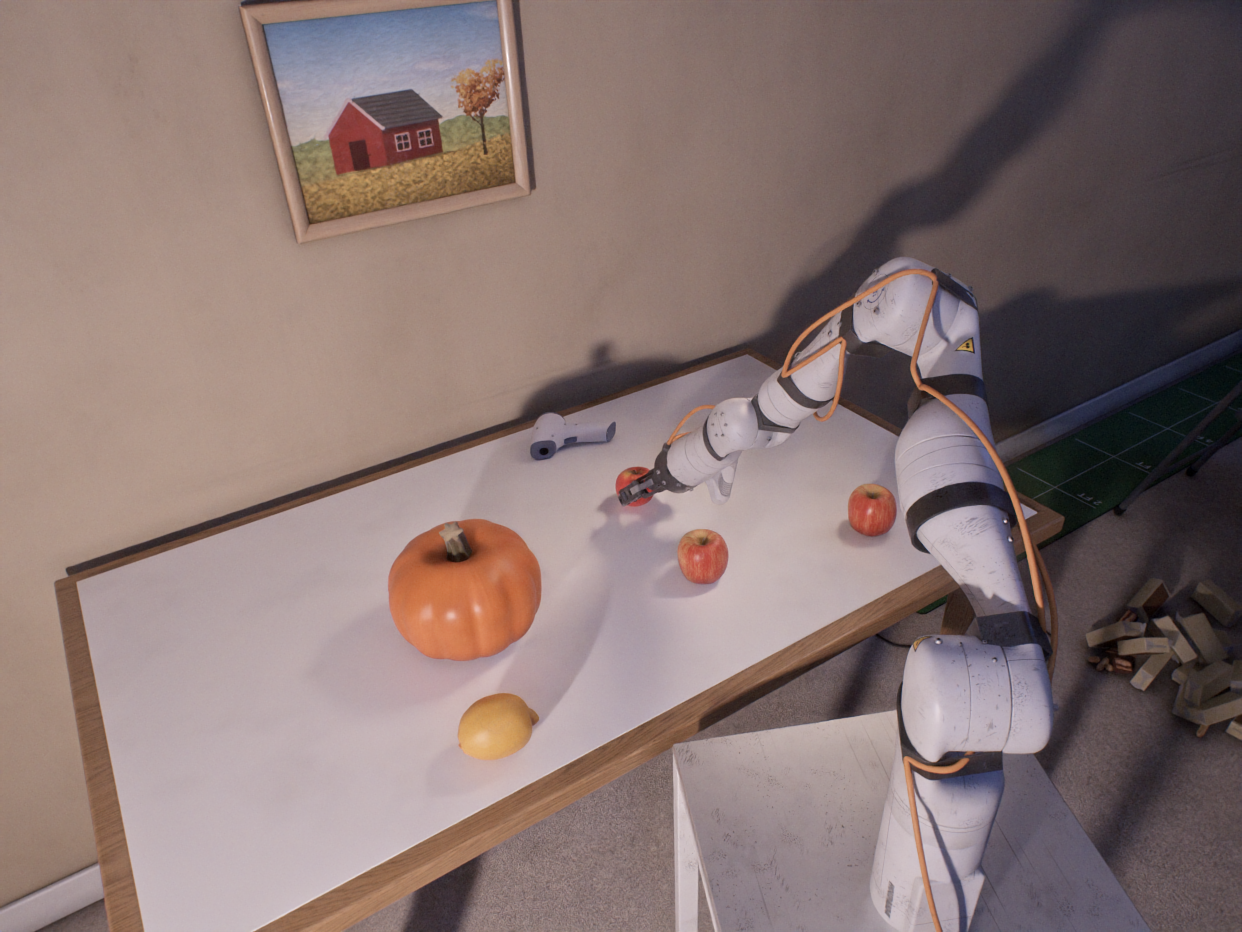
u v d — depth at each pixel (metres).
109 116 1.202
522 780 1.047
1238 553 2.501
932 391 0.831
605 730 1.104
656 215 1.756
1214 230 3.017
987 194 2.280
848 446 1.632
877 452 1.611
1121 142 2.495
